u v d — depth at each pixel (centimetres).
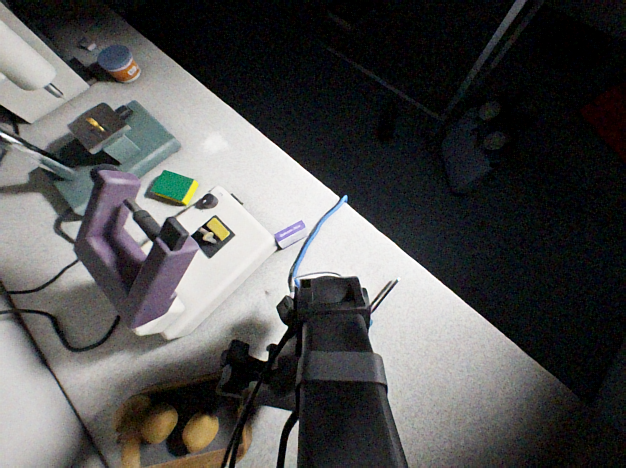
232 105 178.2
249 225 42.1
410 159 160.0
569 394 39.4
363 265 46.9
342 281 22.7
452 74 157.5
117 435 38.7
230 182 53.6
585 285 131.6
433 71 158.7
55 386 41.4
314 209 51.0
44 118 60.6
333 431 11.4
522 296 130.3
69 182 49.7
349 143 165.1
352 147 164.0
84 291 46.3
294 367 26.8
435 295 44.8
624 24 182.5
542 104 173.0
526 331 124.6
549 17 203.2
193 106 61.0
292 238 44.6
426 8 210.1
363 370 14.0
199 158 55.8
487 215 146.0
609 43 191.8
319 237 49.0
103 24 72.1
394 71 159.3
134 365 42.0
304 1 216.4
